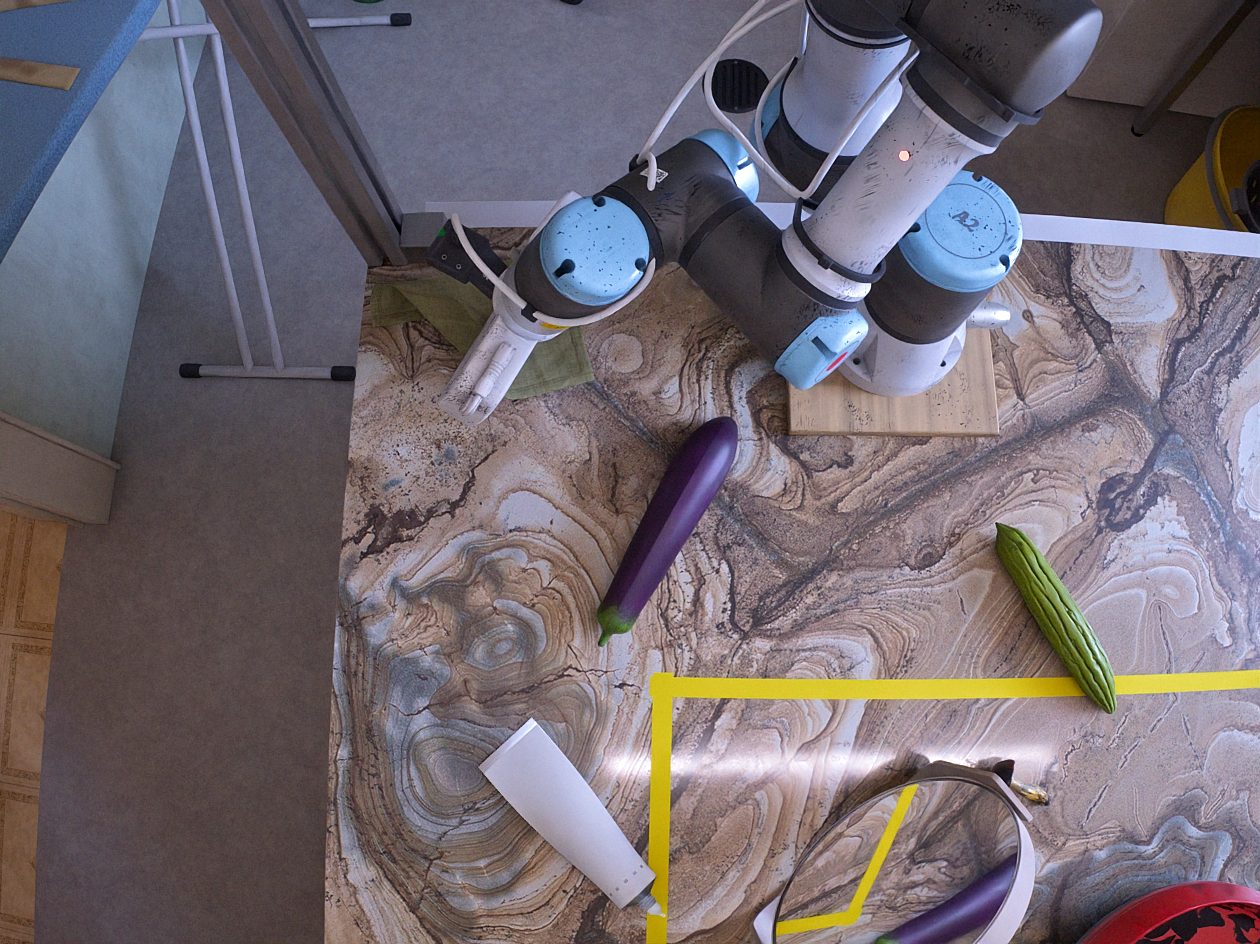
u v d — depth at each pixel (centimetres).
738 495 77.1
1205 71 169.2
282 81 56.0
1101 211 181.3
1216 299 81.2
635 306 81.2
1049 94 39.7
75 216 152.5
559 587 75.4
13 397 138.6
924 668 73.5
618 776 71.8
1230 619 74.0
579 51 190.9
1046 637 74.0
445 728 72.8
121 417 172.3
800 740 72.3
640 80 188.9
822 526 76.4
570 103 187.7
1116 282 81.6
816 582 75.3
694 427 78.5
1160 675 73.0
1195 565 75.2
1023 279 81.7
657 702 73.1
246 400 172.8
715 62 56.1
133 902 150.2
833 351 52.1
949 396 77.5
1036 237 83.0
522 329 65.8
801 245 50.6
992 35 38.2
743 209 54.2
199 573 164.8
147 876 151.4
